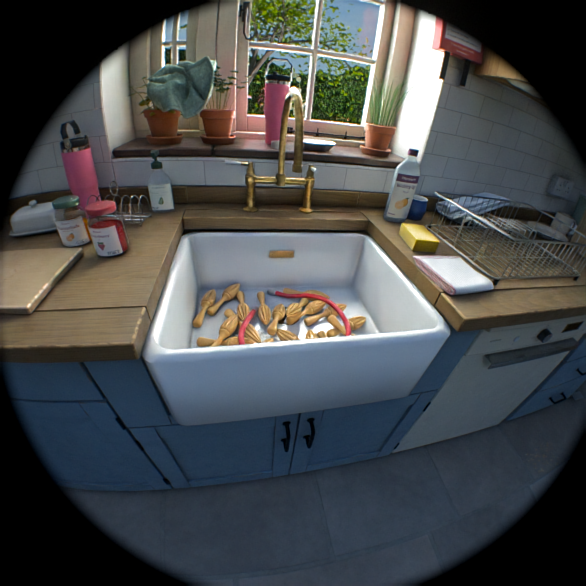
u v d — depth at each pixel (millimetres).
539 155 979
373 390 611
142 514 869
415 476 1094
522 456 1167
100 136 680
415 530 919
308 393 562
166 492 951
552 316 589
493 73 673
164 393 478
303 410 605
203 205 849
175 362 425
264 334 755
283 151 761
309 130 1062
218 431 656
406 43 873
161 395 500
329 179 905
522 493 1015
